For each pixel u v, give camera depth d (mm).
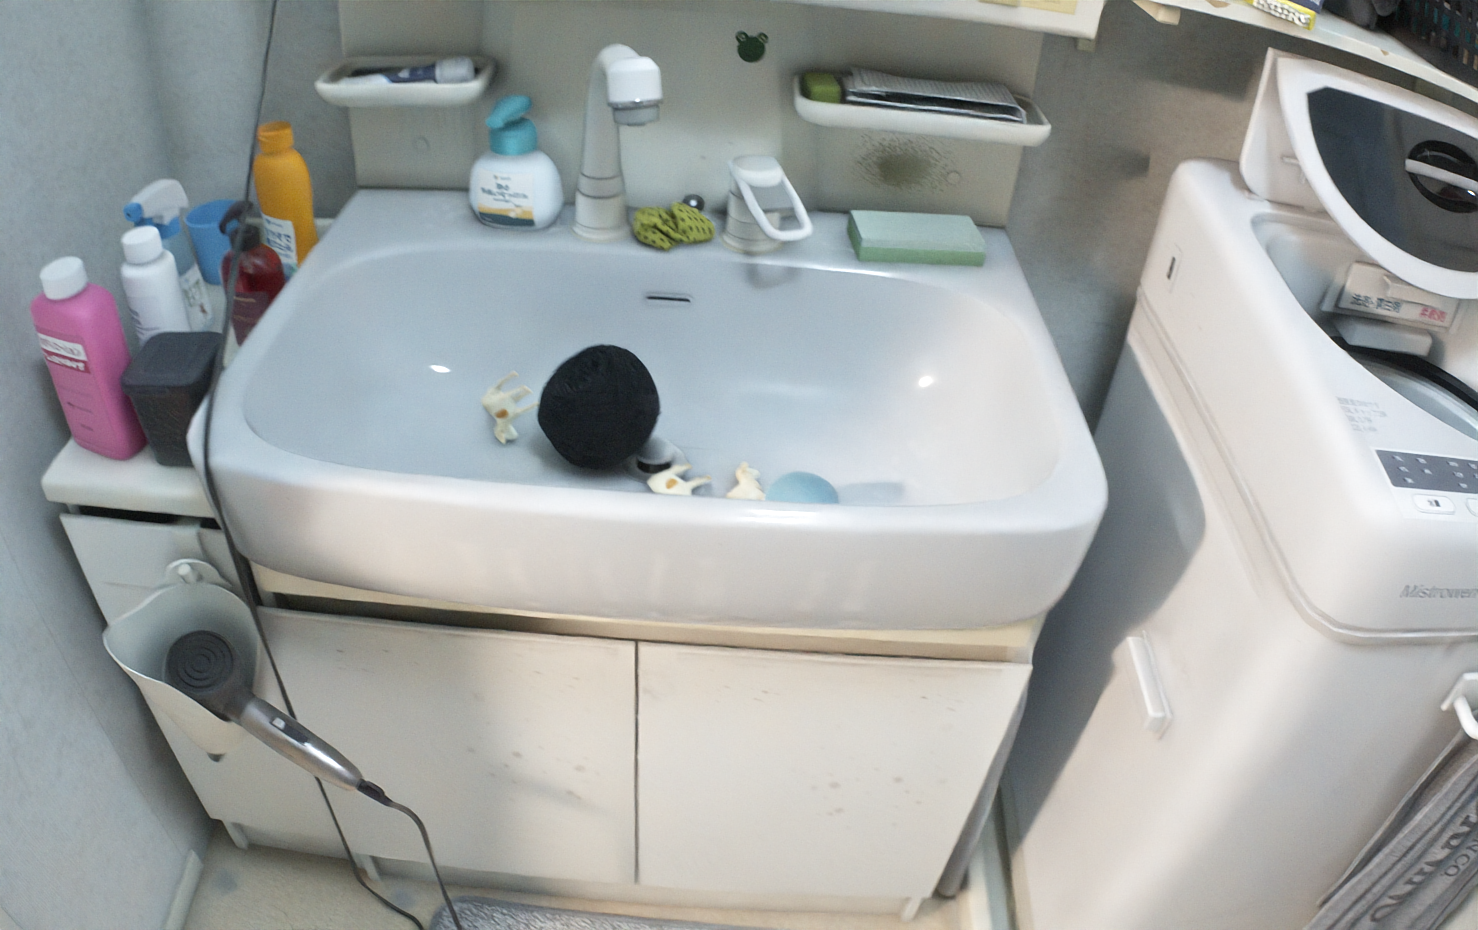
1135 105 1041
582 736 1028
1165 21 782
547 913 1291
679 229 1032
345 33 1011
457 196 1115
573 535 740
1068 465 793
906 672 941
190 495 863
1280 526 712
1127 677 1000
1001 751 1091
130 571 939
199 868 1281
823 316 1055
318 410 937
